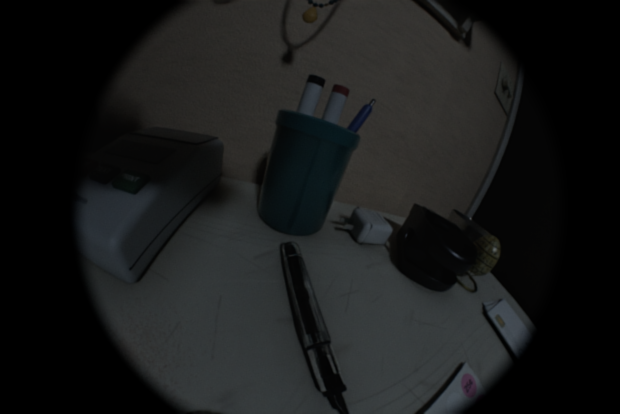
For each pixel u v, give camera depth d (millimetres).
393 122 237
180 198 97
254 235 134
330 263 136
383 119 232
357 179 277
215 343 55
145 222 61
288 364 59
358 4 129
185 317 58
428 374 61
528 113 569
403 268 149
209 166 137
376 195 301
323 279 119
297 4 122
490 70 189
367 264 150
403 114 232
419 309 113
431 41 164
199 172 119
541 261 423
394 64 187
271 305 87
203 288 77
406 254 178
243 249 117
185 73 139
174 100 153
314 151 116
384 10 135
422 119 240
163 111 155
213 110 179
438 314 111
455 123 252
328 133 109
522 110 617
